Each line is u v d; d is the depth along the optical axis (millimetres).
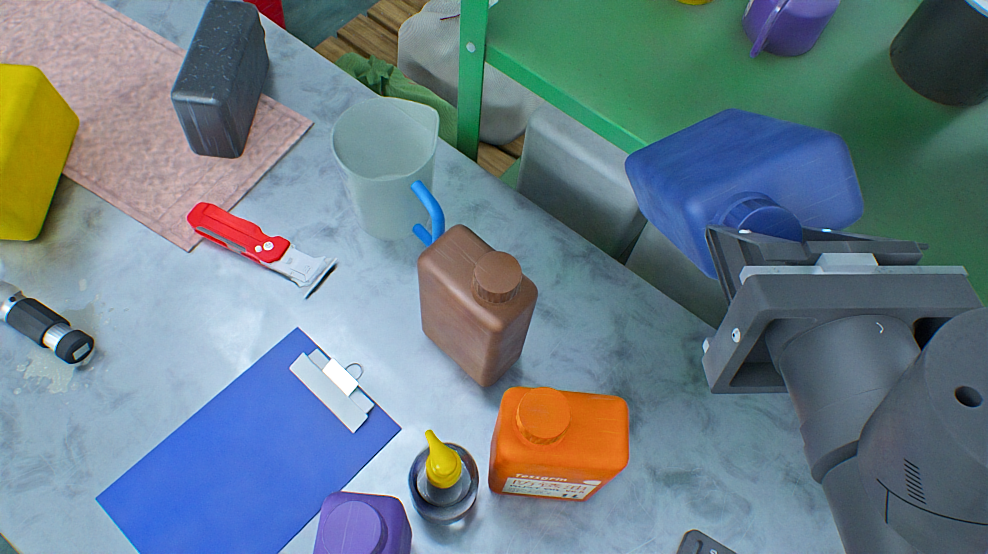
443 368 733
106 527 635
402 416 705
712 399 740
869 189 677
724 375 318
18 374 696
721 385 325
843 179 398
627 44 747
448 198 836
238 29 796
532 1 767
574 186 941
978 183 692
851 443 257
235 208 806
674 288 959
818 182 398
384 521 492
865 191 676
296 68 915
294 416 694
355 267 782
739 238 330
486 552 650
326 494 661
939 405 184
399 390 718
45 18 918
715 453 712
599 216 953
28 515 635
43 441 667
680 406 733
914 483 200
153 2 952
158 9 947
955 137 719
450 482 547
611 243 984
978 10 648
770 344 311
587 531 666
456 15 1637
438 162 860
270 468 668
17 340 712
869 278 290
